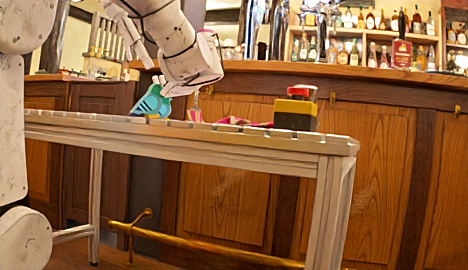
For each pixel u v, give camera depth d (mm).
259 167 640
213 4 6165
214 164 670
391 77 1473
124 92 2073
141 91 2076
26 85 2373
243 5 3938
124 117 732
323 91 1664
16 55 583
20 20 521
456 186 1427
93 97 2174
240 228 1812
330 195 596
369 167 1587
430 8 3168
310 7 2184
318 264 609
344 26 3329
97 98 2161
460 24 2949
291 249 1729
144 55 1034
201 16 2181
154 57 2048
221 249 1649
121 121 734
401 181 1533
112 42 3514
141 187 2070
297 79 1710
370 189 1584
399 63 1836
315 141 596
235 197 1824
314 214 604
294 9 3712
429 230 1482
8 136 588
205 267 1876
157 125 704
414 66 3159
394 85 1540
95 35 3249
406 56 1821
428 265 1464
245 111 1809
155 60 1904
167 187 1960
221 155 676
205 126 666
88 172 2177
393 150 1547
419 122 1497
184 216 1928
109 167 2119
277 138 619
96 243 1770
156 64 1902
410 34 3051
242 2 3943
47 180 2293
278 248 1734
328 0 2113
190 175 1916
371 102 1582
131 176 2097
